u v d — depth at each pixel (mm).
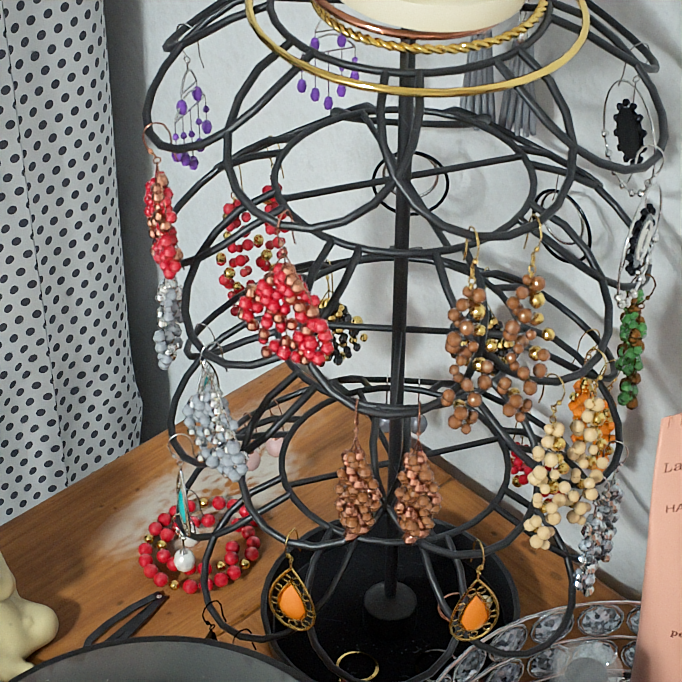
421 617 818
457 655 800
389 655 800
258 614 828
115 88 1027
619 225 751
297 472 906
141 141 1031
